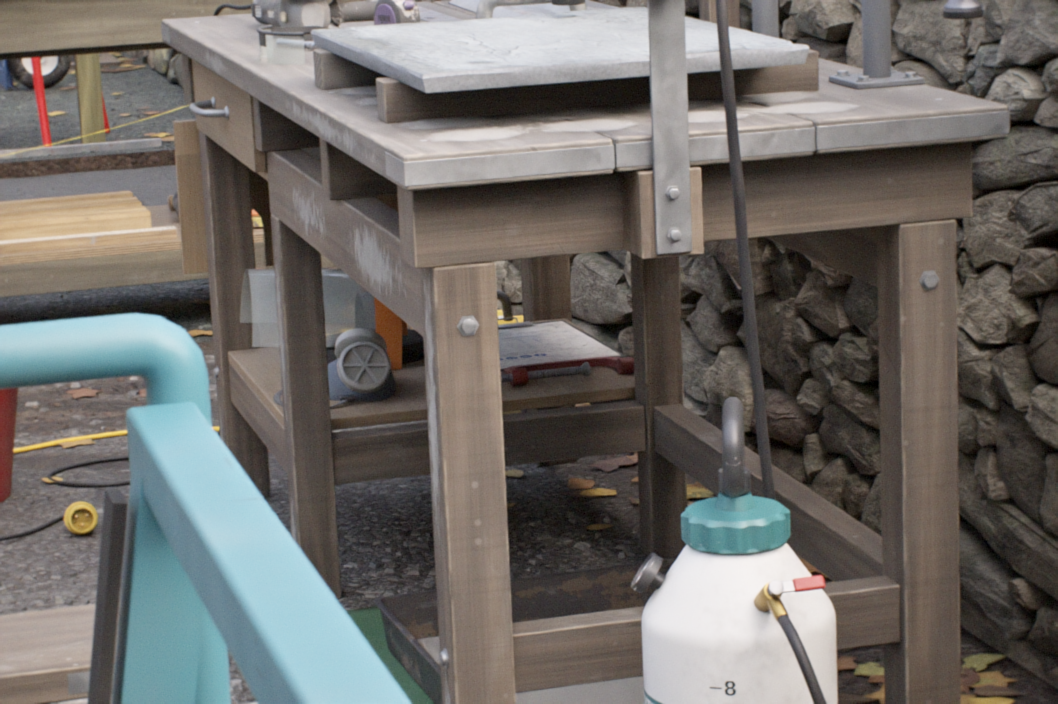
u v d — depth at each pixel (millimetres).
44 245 5934
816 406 4262
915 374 3126
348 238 3411
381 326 4338
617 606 3879
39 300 6444
